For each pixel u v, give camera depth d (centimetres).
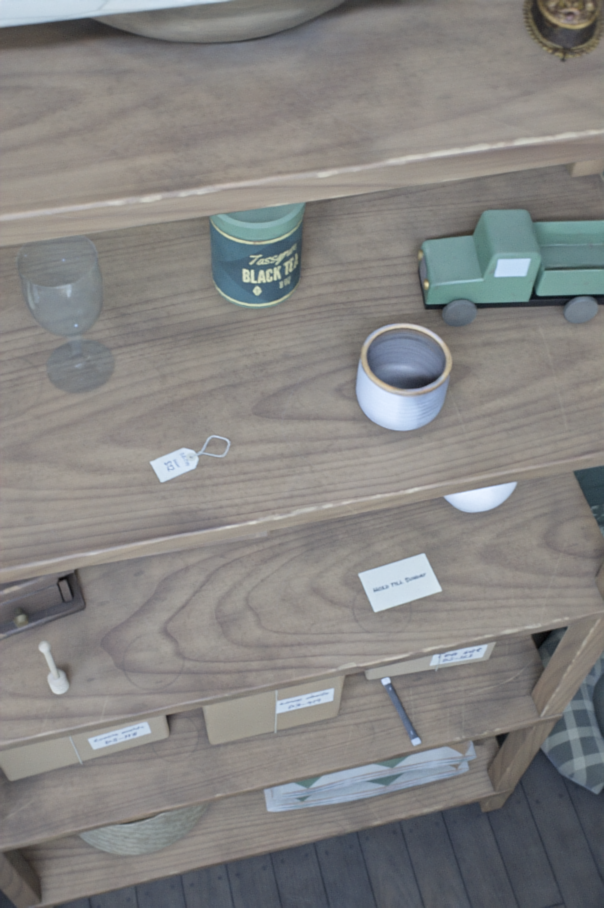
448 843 194.8
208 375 98.1
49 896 175.3
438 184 114.4
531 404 97.2
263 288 100.7
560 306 104.4
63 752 146.0
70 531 88.0
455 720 156.5
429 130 61.7
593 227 102.5
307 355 99.8
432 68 65.2
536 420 96.1
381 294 104.7
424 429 95.2
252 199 59.7
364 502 90.9
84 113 61.7
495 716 157.0
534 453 94.0
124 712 117.4
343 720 156.0
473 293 100.1
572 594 127.5
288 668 121.0
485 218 99.0
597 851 194.7
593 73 65.3
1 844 144.4
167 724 150.1
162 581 127.0
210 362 99.0
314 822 183.5
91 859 178.9
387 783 182.1
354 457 93.2
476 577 128.5
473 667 161.4
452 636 123.9
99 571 127.5
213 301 103.5
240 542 130.4
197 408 95.8
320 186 60.2
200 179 58.7
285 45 66.1
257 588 126.8
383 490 91.3
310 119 62.0
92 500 89.8
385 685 158.8
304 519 90.8
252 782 150.3
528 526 132.9
